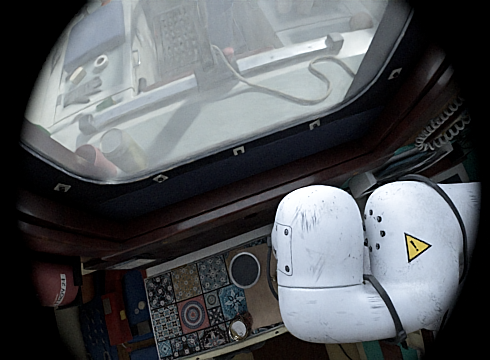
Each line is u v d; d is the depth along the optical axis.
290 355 1.303
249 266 0.554
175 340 0.642
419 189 0.167
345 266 0.148
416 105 0.290
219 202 0.414
